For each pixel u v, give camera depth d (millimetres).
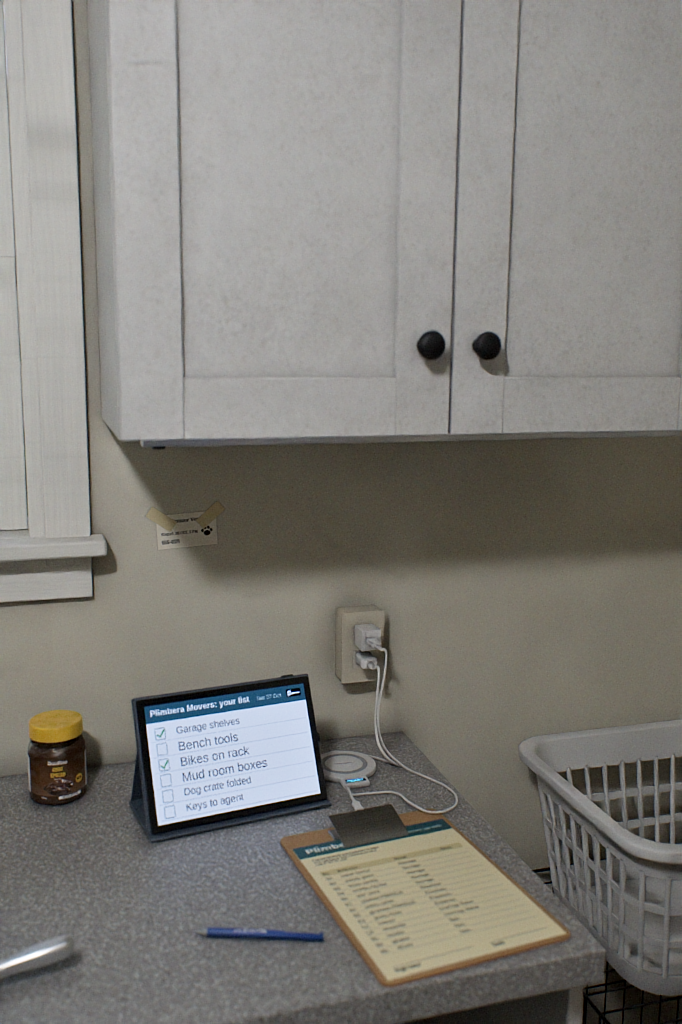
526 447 1621
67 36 1304
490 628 1659
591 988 1851
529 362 1242
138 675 1495
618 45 1205
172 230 1081
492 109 1164
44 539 1394
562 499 1657
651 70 1223
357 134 1130
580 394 1262
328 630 1573
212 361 1126
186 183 1085
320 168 1125
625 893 1379
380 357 1184
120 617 1471
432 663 1638
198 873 1197
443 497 1593
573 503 1665
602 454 1665
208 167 1089
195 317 1112
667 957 1369
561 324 1246
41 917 1104
